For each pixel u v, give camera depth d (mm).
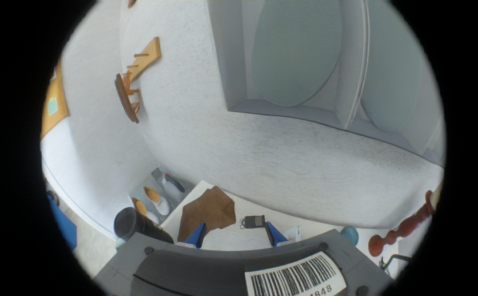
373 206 151
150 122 456
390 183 110
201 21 134
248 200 372
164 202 469
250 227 263
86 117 258
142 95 375
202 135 297
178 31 159
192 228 265
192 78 214
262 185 291
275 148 214
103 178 393
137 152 640
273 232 82
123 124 511
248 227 264
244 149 253
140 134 644
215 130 264
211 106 232
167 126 376
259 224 269
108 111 394
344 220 219
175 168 583
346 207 197
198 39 158
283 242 66
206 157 345
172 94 271
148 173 741
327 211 233
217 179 389
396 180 98
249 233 258
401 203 93
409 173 72
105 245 370
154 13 138
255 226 264
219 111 229
